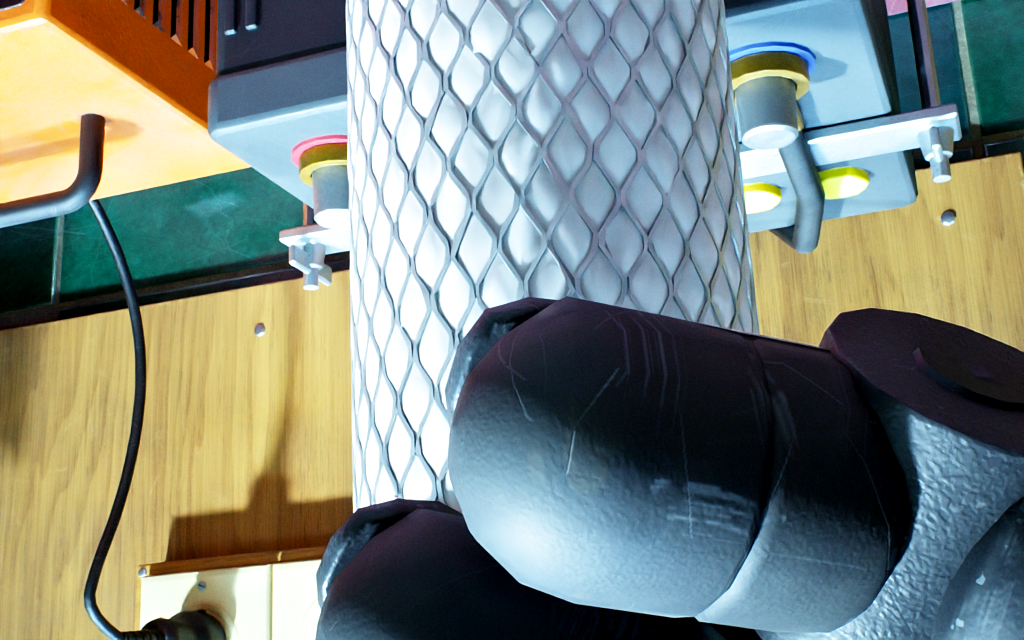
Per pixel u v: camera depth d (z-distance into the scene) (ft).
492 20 0.927
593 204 0.885
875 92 1.445
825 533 0.275
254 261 2.924
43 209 1.853
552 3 0.929
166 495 2.771
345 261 2.841
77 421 2.899
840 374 0.287
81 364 2.934
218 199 3.000
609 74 0.917
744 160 1.555
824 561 0.277
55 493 2.871
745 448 0.270
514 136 0.900
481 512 0.279
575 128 0.900
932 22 2.520
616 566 0.271
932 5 2.514
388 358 0.909
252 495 2.699
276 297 2.800
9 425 2.961
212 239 2.978
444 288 0.889
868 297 2.363
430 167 0.917
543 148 0.895
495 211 0.888
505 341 0.290
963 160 2.433
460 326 0.874
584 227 0.880
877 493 0.277
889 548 0.280
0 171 2.034
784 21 1.292
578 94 0.909
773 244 2.449
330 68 1.433
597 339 0.275
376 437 0.906
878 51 1.379
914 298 2.335
